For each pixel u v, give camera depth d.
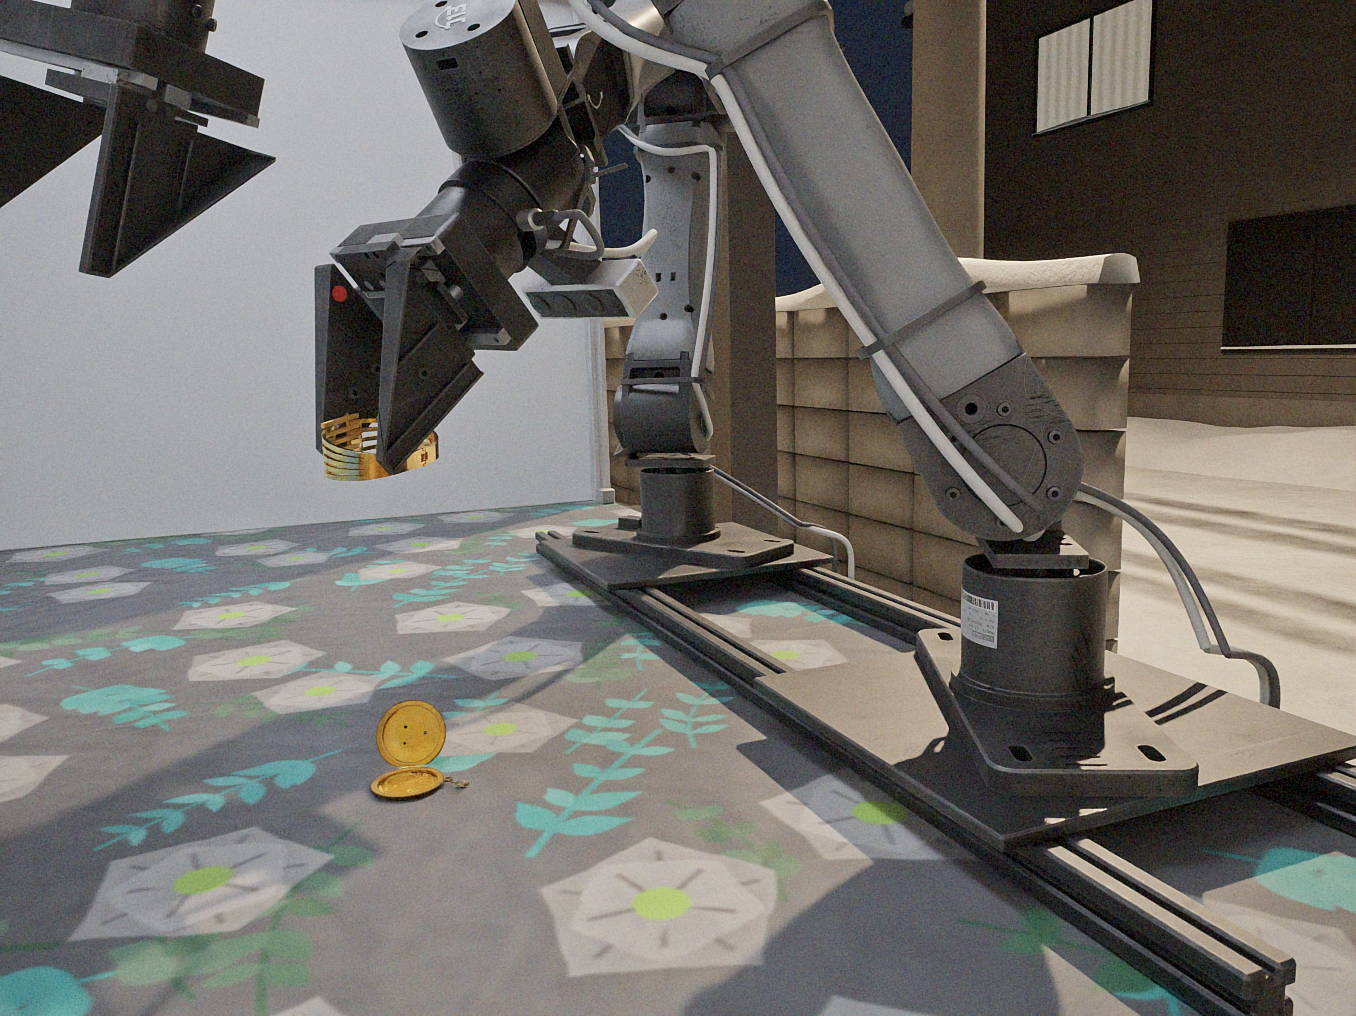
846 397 3.906
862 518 3.868
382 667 0.630
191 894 0.368
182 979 0.317
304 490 1.172
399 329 0.476
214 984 0.314
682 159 0.800
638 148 0.804
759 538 0.824
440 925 0.343
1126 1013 0.289
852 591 0.708
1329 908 0.339
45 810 0.440
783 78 0.408
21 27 0.447
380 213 1.164
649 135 0.805
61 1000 0.308
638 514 1.187
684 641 0.639
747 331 1.702
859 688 0.489
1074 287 2.782
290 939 0.338
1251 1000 0.275
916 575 3.573
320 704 0.566
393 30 1.144
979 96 3.725
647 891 0.361
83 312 1.065
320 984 0.313
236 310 1.120
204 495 1.132
